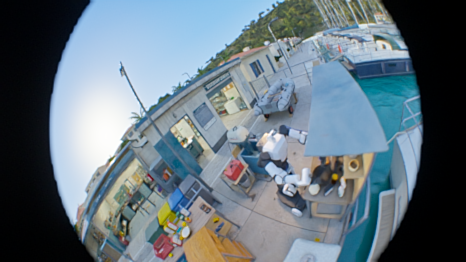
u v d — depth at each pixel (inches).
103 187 77.61
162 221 66.79
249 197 92.27
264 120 189.44
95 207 50.89
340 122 21.01
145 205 177.29
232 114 322.81
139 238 91.49
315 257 19.24
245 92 260.37
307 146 23.56
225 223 70.85
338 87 30.64
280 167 53.53
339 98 26.70
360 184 17.16
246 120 232.84
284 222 58.25
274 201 76.20
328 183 35.24
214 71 191.91
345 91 26.54
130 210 155.89
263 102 171.53
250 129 193.12
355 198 19.94
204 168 176.30
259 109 164.00
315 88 40.77
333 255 14.47
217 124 202.07
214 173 151.00
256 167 99.30
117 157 105.01
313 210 48.47
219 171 148.65
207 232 42.91
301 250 25.80
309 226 45.73
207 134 187.03
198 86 176.55
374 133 11.50
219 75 213.59
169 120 146.51
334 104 26.68
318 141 22.33
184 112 163.05
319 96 34.83
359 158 19.46
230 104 303.22
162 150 132.86
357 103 19.78
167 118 144.63
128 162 126.74
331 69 44.57
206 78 179.96
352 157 21.29
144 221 128.50
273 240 51.43
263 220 67.92
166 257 36.48
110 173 99.32
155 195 191.97
